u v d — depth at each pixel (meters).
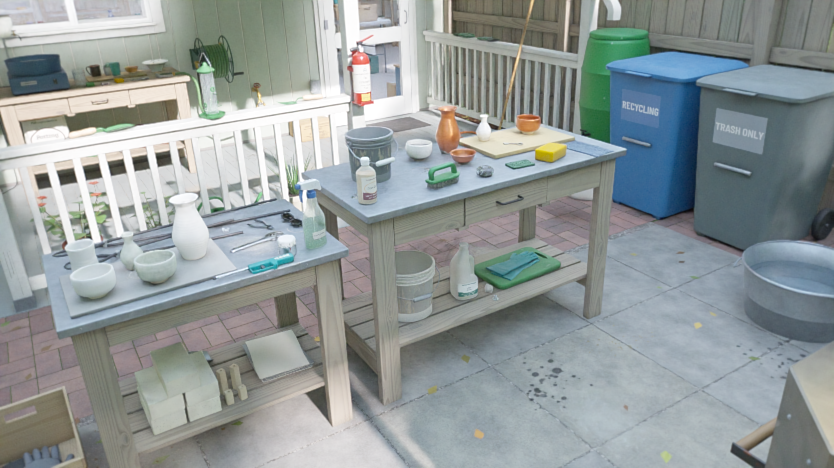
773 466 1.306
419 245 4.021
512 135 3.055
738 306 3.246
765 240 3.644
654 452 2.355
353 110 4.100
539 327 3.133
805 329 2.913
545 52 5.374
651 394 2.651
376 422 2.553
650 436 2.430
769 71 3.695
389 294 2.464
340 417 2.538
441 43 6.720
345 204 2.398
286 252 2.206
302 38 6.219
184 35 5.653
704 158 3.799
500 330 3.121
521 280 3.043
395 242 2.398
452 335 3.098
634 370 2.800
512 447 2.403
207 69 3.555
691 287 3.434
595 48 4.617
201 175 3.751
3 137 5.191
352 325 2.771
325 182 2.598
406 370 2.855
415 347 3.015
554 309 3.280
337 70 6.495
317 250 2.255
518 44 6.178
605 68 4.589
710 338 3.000
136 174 5.501
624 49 4.515
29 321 3.352
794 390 1.219
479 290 3.008
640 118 4.113
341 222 4.403
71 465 2.084
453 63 6.578
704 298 3.327
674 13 4.677
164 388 2.245
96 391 1.979
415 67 6.968
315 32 6.268
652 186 4.195
